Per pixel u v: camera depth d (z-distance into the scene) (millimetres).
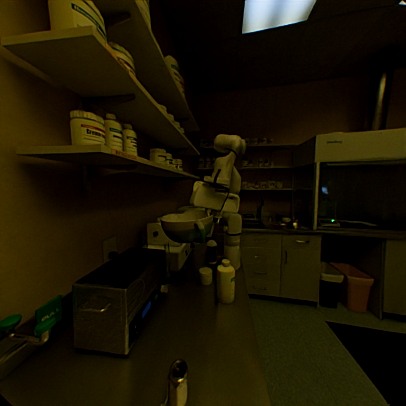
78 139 391
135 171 826
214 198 562
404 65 1972
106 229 714
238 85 2224
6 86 405
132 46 642
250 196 2388
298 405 1003
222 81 2140
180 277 805
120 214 808
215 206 563
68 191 543
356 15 1392
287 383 1101
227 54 1712
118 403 351
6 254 403
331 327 1513
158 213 1260
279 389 1070
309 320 1583
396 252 1548
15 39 376
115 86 507
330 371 1179
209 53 1699
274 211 2336
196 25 1422
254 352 444
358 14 1385
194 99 2427
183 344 464
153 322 538
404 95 2006
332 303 1738
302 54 1736
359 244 1826
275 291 1761
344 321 1590
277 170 2299
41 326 369
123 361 426
